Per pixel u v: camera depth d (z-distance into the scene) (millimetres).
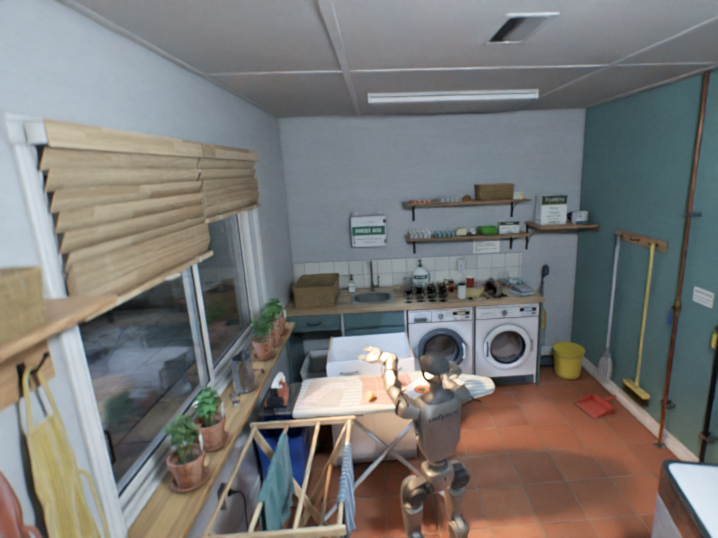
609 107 3547
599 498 2565
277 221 3573
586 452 2975
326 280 4067
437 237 3903
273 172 3518
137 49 1550
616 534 2313
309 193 3949
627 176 3341
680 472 1446
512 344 4174
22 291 838
